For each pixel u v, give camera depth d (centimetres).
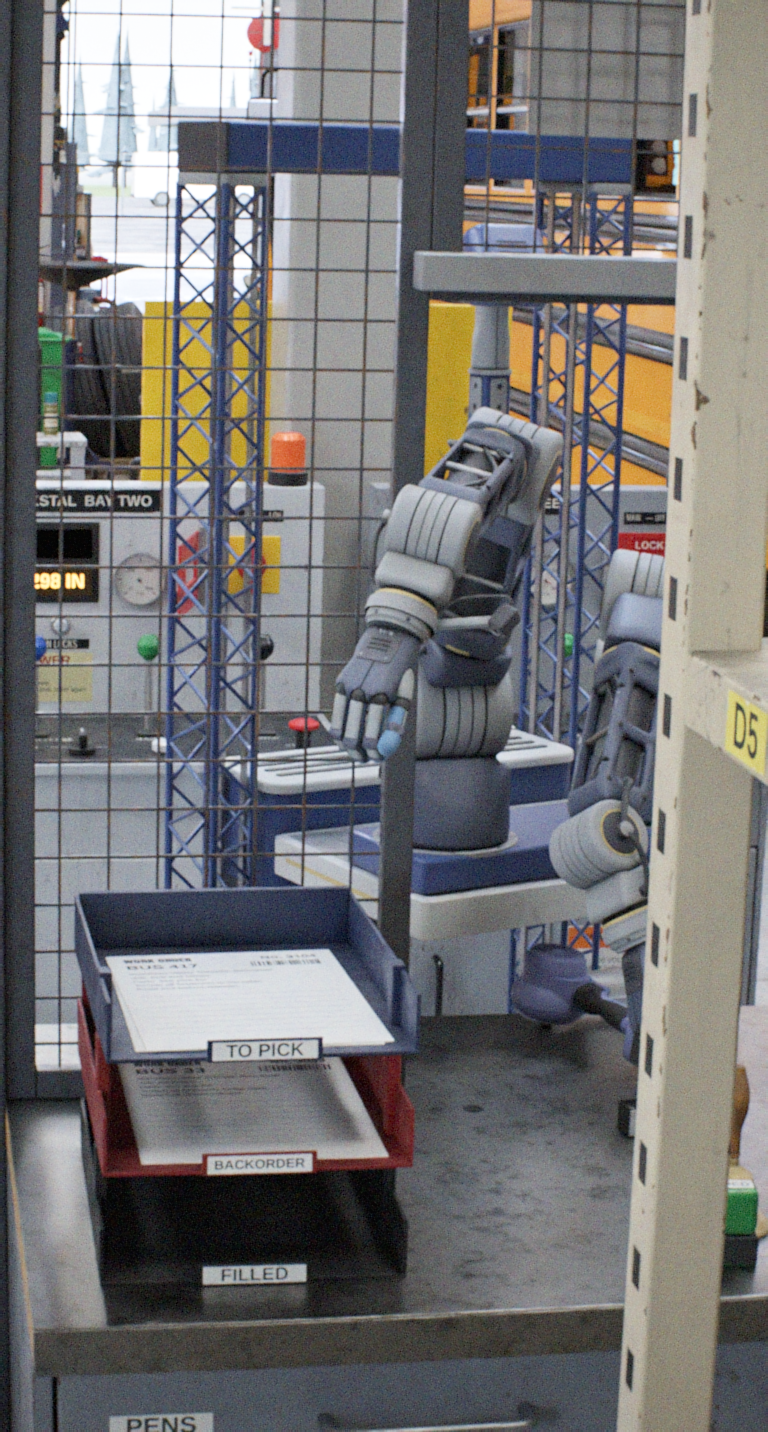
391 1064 240.5
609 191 332.4
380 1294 233.2
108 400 1629.6
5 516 267.2
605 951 454.0
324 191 467.8
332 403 475.3
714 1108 115.6
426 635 241.1
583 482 338.1
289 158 307.8
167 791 327.2
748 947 458.3
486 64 1598.2
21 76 259.0
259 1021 239.3
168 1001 244.2
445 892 295.8
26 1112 275.5
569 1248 244.4
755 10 106.7
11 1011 276.9
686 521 110.7
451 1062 295.5
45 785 432.8
